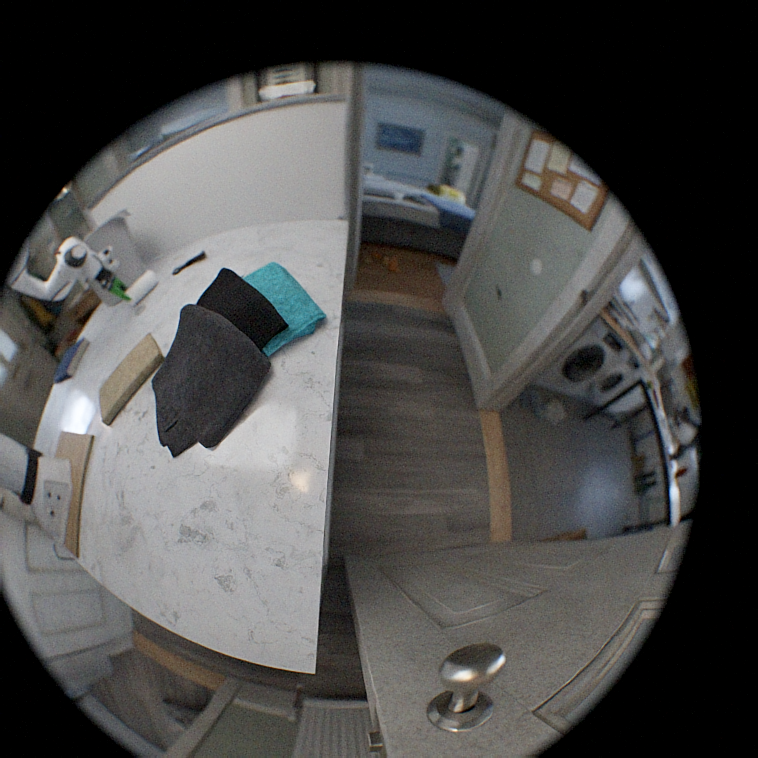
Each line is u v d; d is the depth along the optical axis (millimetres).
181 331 276
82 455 284
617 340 536
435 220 1501
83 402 347
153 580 229
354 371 1304
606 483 1005
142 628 726
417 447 1147
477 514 1019
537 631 128
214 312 289
